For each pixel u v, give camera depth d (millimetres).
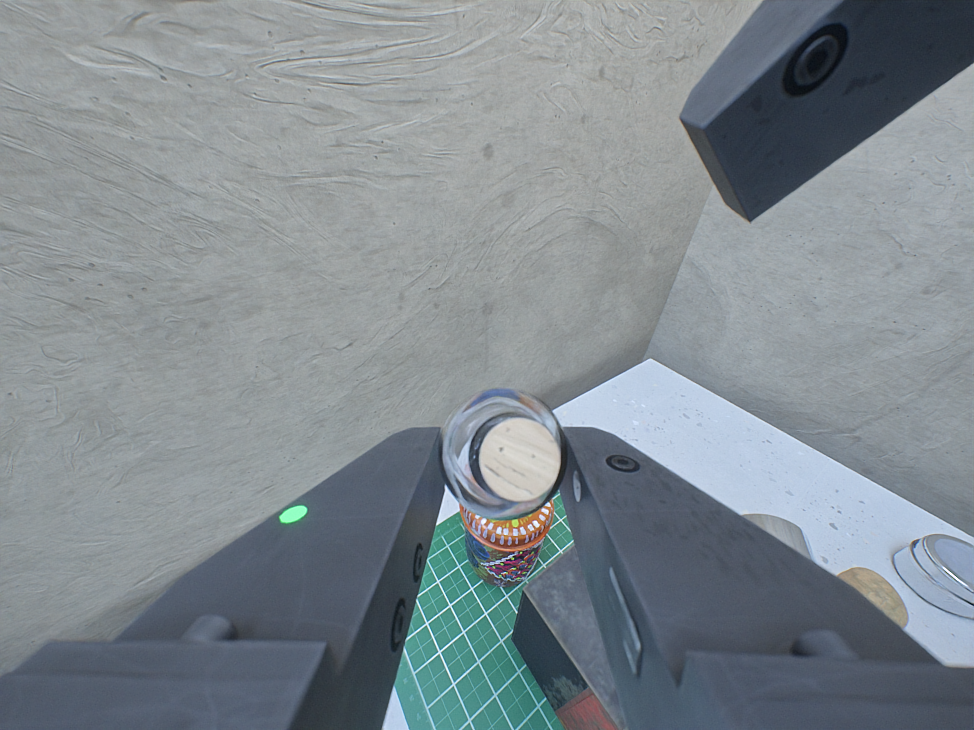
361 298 285
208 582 52
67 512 245
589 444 93
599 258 444
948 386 384
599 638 190
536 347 471
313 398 311
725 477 433
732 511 65
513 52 249
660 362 691
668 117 376
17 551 240
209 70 172
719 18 342
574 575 215
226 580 52
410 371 361
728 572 52
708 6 326
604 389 571
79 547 263
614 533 60
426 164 257
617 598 55
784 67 51
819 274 442
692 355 628
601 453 88
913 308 385
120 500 261
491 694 266
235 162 196
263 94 187
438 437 102
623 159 372
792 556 54
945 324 370
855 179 388
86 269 185
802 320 474
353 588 50
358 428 362
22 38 139
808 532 376
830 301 442
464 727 252
